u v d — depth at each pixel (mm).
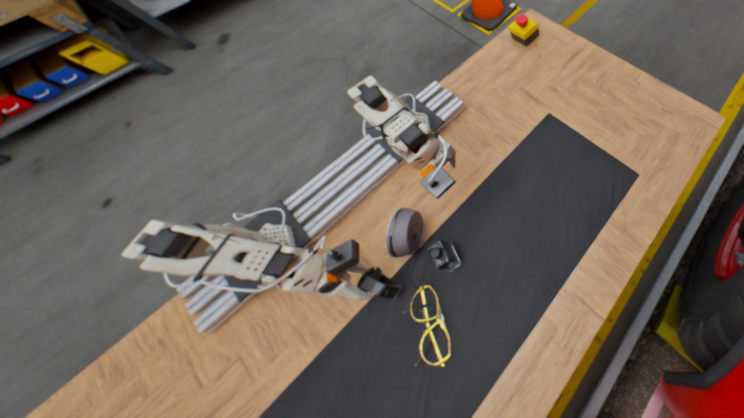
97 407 569
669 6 2147
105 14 1960
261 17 2136
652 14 2107
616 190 767
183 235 467
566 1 2187
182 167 1564
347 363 597
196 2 2227
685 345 1123
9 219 1439
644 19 2083
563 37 1042
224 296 632
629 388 1479
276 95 1790
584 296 651
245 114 1725
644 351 1552
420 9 2160
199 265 465
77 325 1221
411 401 567
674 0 2179
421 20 2103
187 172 1550
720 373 672
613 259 687
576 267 680
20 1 1441
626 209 744
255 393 576
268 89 1813
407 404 565
